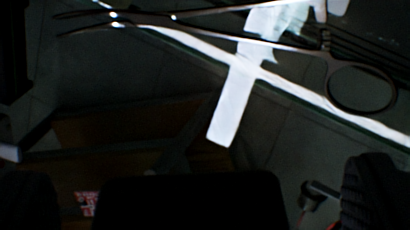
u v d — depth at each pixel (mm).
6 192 184
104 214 118
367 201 178
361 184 184
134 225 114
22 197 182
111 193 124
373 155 193
